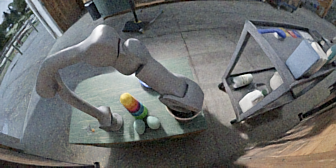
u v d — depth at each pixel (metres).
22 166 0.257
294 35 0.516
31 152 1.025
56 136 1.160
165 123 0.611
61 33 2.543
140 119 0.594
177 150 1.021
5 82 2.562
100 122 0.498
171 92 0.301
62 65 0.198
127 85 0.746
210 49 1.549
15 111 1.492
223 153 0.954
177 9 2.186
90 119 0.659
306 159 0.184
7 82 2.443
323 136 0.238
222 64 1.413
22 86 1.875
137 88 0.728
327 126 0.281
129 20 2.029
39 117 1.330
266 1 2.472
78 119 0.666
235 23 1.826
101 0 1.917
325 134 0.236
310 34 0.526
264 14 2.020
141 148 1.057
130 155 1.031
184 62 0.784
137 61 0.243
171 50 1.603
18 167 0.226
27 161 0.388
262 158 0.459
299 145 0.363
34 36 4.012
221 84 1.168
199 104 0.337
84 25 2.511
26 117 1.362
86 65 1.693
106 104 0.698
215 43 1.599
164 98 0.314
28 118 1.346
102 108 0.535
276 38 0.506
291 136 0.625
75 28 2.567
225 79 1.059
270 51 0.444
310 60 0.268
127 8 2.259
